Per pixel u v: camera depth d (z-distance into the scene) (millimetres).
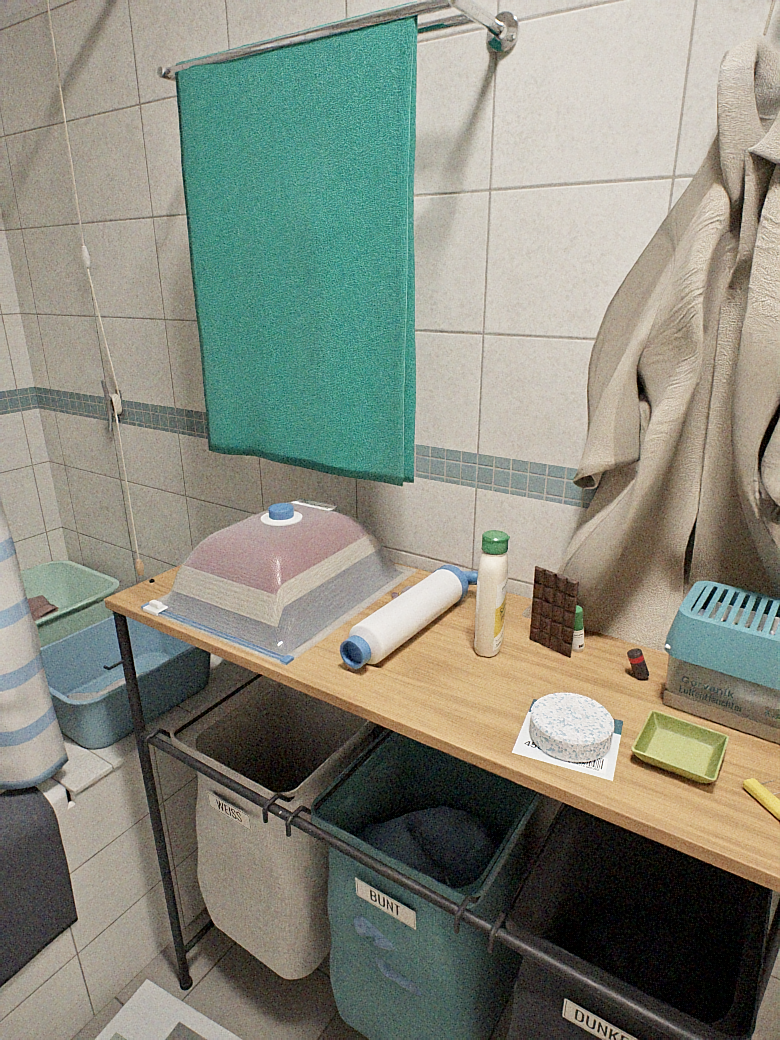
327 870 1221
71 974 1305
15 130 1471
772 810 642
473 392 1041
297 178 939
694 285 737
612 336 895
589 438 882
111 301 1466
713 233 724
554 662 905
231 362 1115
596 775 699
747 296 771
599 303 894
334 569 1040
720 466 846
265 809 1006
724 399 815
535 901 912
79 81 1312
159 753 1393
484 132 908
